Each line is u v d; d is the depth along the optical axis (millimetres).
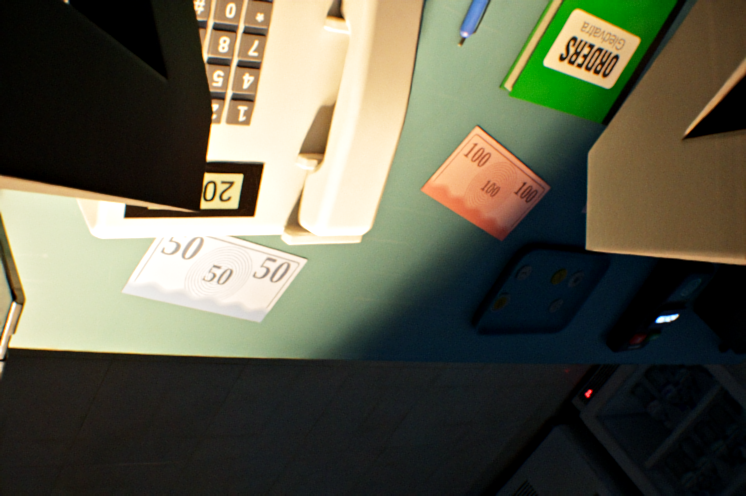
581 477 3418
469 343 934
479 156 727
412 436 3061
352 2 496
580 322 1045
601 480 3357
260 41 486
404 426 2976
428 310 848
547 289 936
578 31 664
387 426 2913
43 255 561
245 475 2660
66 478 2212
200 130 76
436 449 3240
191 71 70
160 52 60
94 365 1983
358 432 2838
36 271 567
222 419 2393
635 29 699
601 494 3338
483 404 3185
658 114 70
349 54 501
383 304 801
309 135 538
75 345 632
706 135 66
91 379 2009
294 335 763
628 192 75
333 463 2897
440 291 836
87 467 2227
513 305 920
